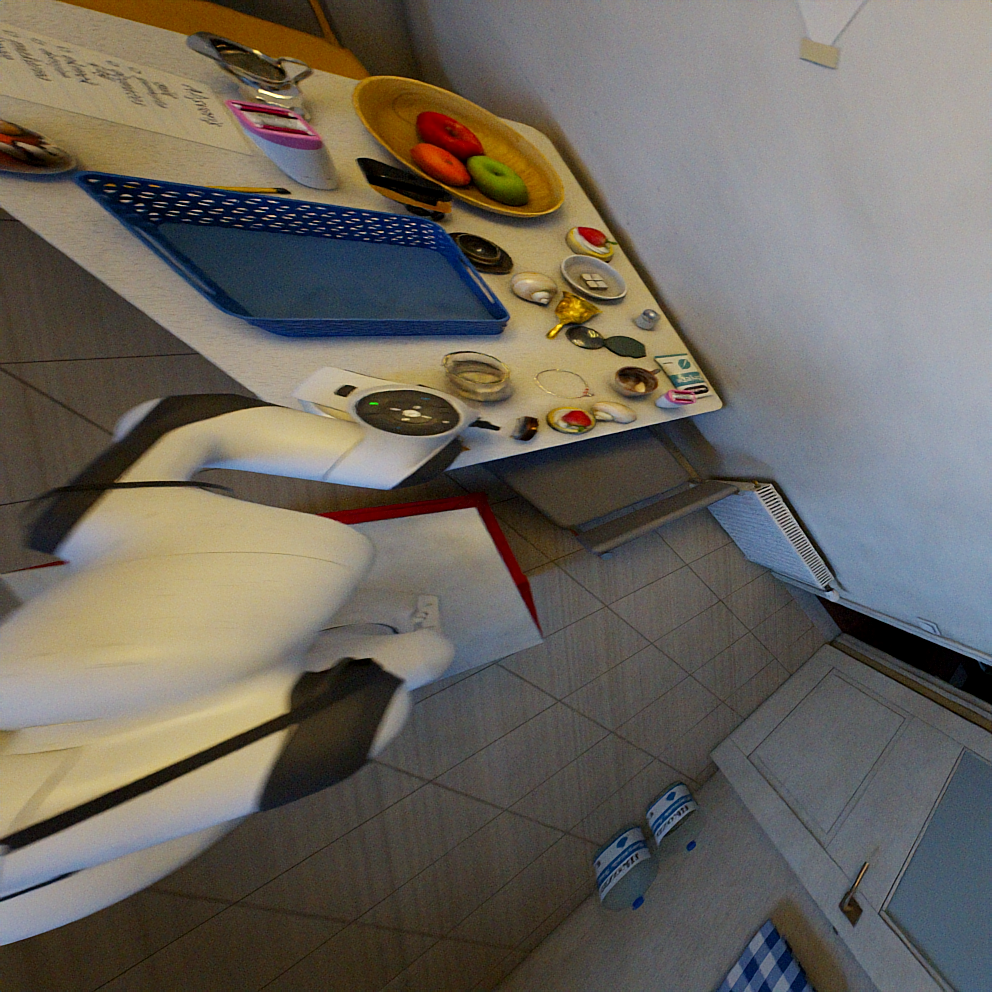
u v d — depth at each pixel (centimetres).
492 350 67.7
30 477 69.5
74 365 71.8
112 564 22.2
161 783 19.8
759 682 194.7
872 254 50.8
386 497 100.7
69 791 18.4
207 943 84.9
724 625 178.0
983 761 142.8
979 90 34.4
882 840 126.3
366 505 98.3
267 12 71.2
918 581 106.2
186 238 46.5
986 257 43.0
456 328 61.1
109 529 23.7
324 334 54.0
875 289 54.0
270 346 51.4
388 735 27.0
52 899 20.4
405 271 59.5
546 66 63.1
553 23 56.8
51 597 20.3
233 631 22.2
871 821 132.4
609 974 119.2
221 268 48.3
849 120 42.1
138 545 23.4
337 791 97.2
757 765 163.7
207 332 48.1
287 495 89.6
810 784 150.0
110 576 21.5
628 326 83.7
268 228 50.0
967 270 45.1
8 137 37.7
